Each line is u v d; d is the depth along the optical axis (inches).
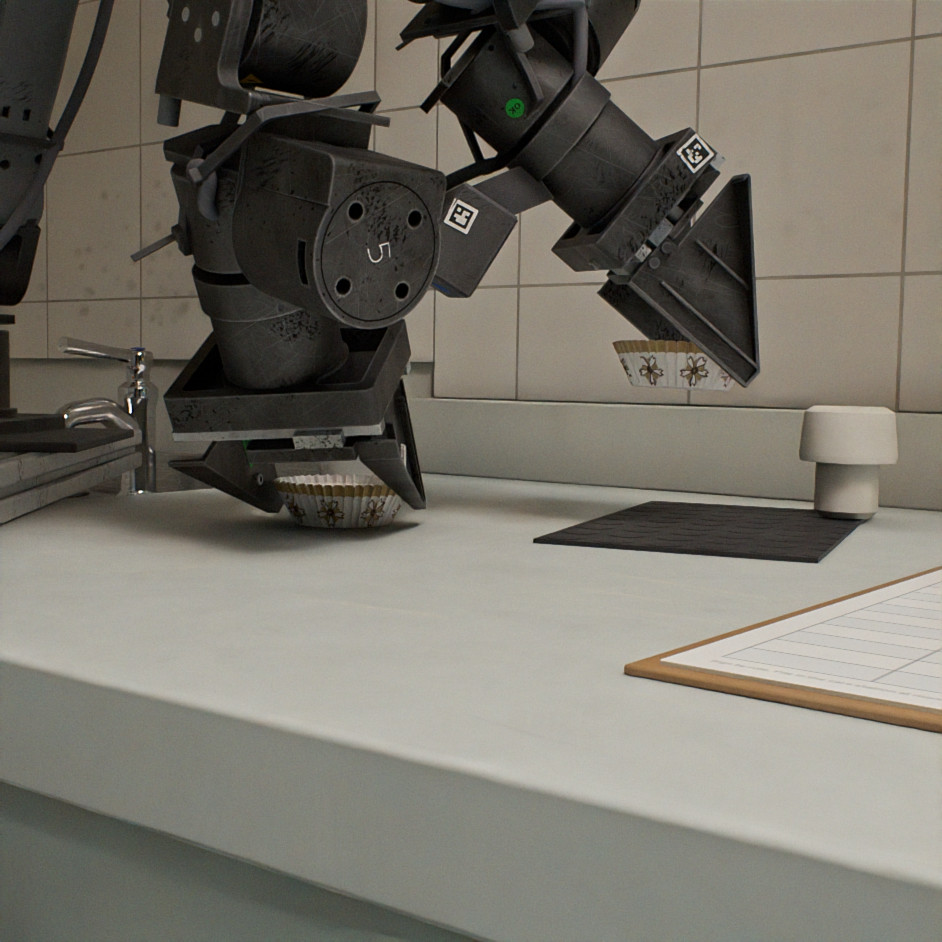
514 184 24.72
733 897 8.89
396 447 22.36
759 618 16.60
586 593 18.29
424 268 19.72
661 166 23.61
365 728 11.11
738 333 24.70
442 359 41.31
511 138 24.40
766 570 20.83
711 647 13.91
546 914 9.81
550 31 25.00
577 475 36.96
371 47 42.38
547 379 39.01
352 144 20.81
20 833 15.17
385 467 23.04
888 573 20.74
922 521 28.70
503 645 14.65
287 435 22.62
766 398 34.91
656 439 35.41
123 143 49.87
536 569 20.50
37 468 27.55
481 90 23.95
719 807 9.21
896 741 11.00
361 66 42.67
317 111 19.58
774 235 34.55
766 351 34.85
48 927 14.94
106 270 50.85
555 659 13.97
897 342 32.76
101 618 15.82
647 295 24.23
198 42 19.85
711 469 34.48
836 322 33.67
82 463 32.96
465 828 10.23
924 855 8.35
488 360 40.26
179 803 12.23
